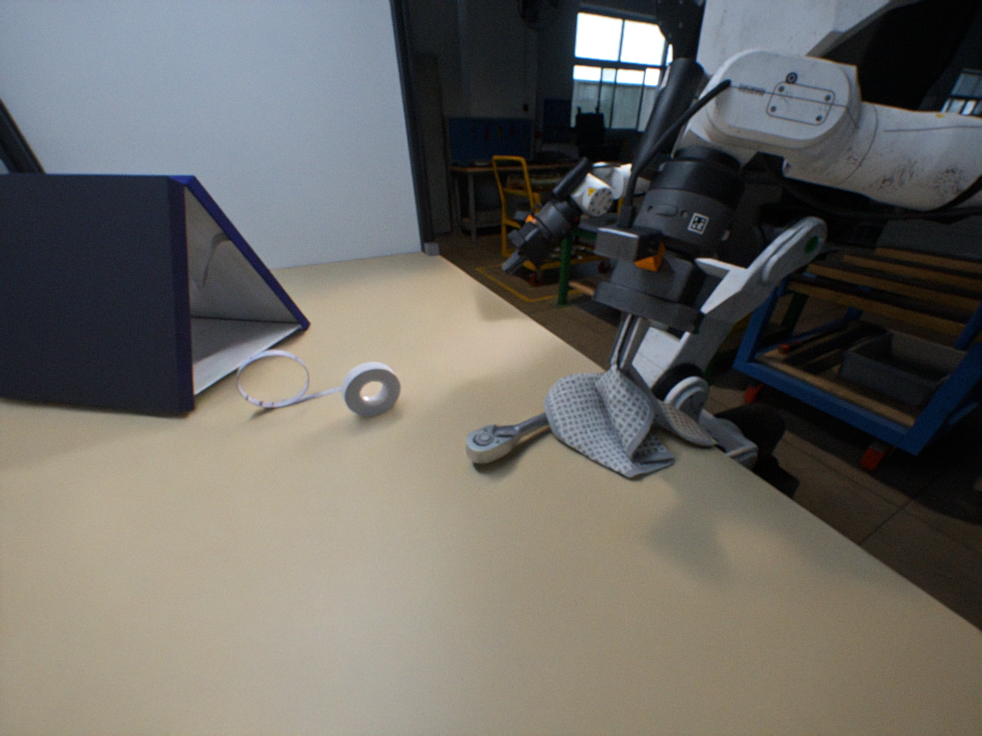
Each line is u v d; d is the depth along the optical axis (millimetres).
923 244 3543
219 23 828
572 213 830
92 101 799
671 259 365
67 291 489
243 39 855
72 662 263
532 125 4750
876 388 1344
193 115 875
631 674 254
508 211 4798
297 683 251
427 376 582
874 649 267
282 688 249
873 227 4067
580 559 324
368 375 466
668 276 369
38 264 490
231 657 265
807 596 297
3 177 482
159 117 852
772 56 298
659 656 263
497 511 367
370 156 1072
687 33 662
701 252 374
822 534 344
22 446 452
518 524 355
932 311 1070
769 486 392
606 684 250
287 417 497
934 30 488
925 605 292
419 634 276
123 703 244
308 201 1054
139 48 794
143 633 278
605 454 420
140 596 301
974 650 266
